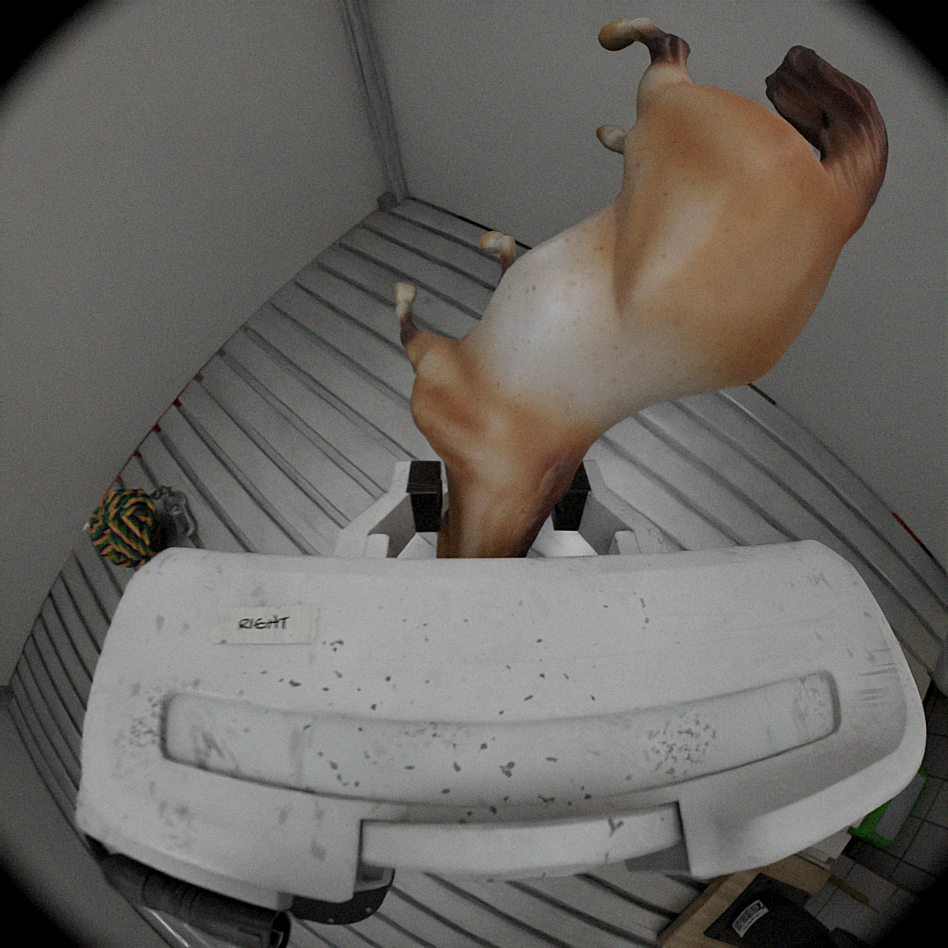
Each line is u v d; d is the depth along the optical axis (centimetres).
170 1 11.6
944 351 17.2
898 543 30.1
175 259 29.9
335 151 35.7
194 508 35.6
